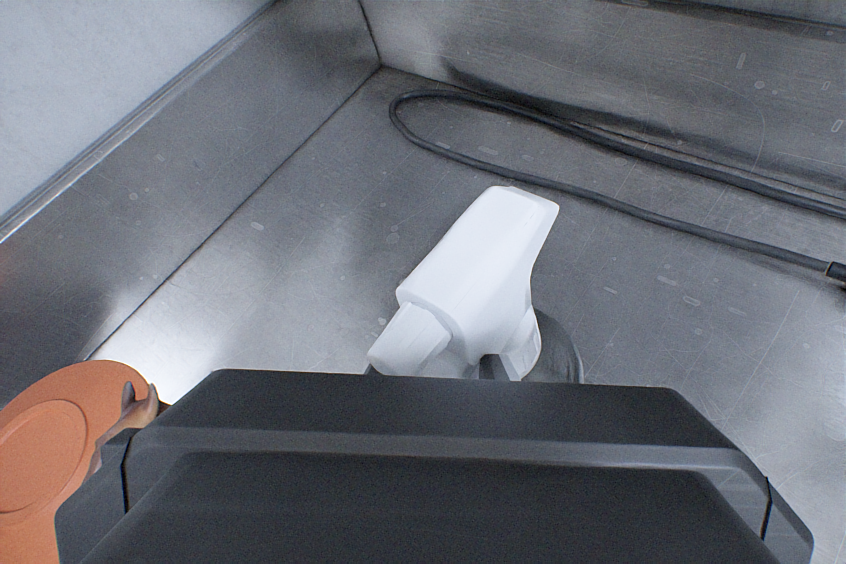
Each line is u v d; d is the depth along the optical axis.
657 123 0.408
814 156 0.353
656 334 0.338
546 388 0.090
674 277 0.358
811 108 0.328
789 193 0.369
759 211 0.375
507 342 0.167
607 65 0.392
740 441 0.294
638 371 0.327
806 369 0.309
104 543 0.051
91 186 0.364
